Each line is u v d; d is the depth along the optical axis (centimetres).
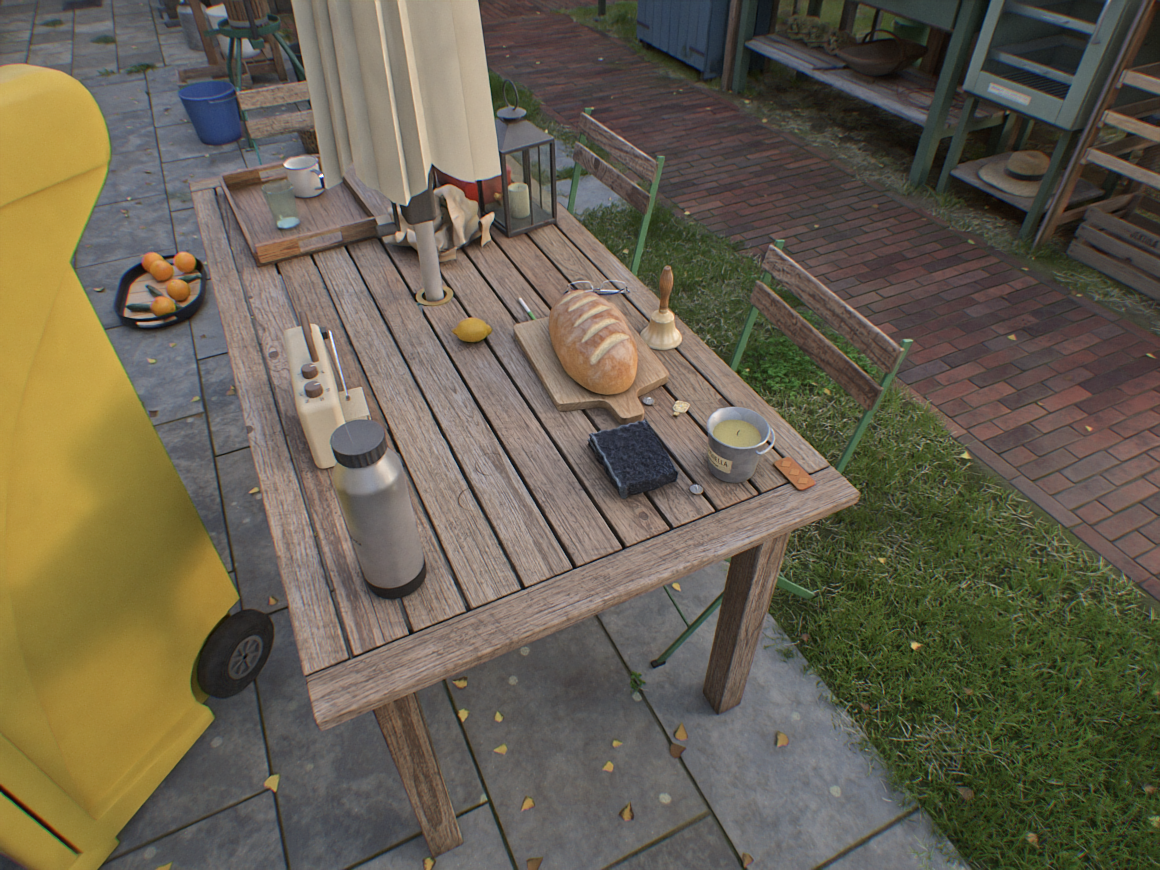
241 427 239.5
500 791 155.8
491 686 173.1
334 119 123.6
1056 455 227.4
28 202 101.4
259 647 171.4
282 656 179.3
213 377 258.6
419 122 122.1
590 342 129.3
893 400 244.2
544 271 166.8
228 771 159.2
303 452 124.7
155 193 365.5
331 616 101.2
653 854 146.7
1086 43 318.9
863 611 186.5
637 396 133.9
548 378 135.5
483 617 100.9
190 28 527.6
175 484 140.7
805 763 159.6
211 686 160.8
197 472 224.8
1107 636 179.7
